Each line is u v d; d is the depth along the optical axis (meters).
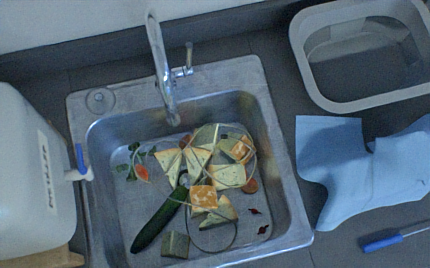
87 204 1.004
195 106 1.121
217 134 1.200
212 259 0.971
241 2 1.052
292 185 1.019
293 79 1.102
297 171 1.014
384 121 1.070
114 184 1.194
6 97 0.674
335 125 1.064
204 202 1.091
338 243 0.985
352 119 1.069
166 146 1.226
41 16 0.933
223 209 1.123
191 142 1.198
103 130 1.111
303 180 1.026
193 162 1.156
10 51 1.018
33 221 0.673
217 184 1.135
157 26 0.732
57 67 1.084
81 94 1.082
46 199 0.701
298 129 1.061
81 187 1.014
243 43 1.131
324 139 1.053
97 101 1.056
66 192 0.827
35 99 1.082
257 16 1.083
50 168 0.759
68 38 1.024
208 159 1.190
